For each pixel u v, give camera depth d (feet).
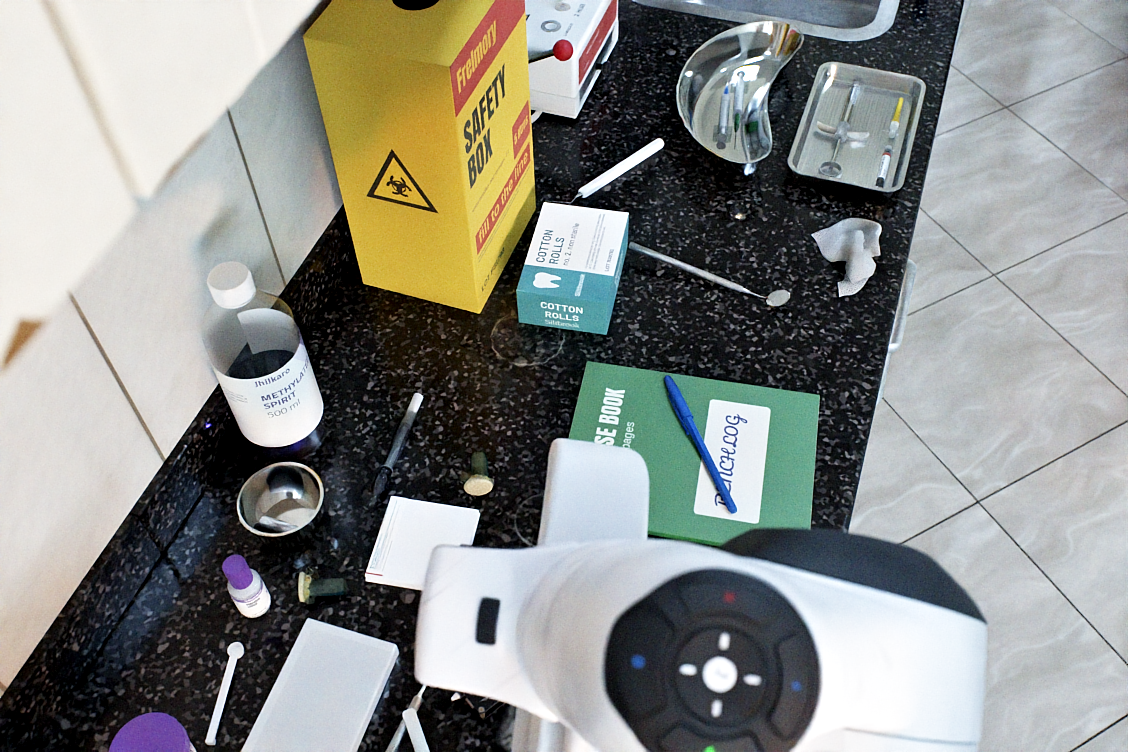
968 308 7.137
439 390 3.166
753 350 3.232
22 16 0.669
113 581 2.661
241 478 2.990
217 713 2.556
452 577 1.597
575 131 3.884
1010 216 7.665
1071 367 6.810
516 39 3.023
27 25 0.675
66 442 2.399
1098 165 7.977
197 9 0.831
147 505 2.720
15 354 0.737
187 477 2.865
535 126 3.906
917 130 3.843
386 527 2.851
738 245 3.507
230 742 2.532
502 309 3.358
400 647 2.669
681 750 1.131
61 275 0.762
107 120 0.780
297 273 3.202
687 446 2.999
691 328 3.292
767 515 2.856
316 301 3.319
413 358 3.244
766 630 1.152
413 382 3.187
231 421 3.011
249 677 2.630
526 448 3.031
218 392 2.931
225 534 2.881
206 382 2.890
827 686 1.168
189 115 0.856
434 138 2.828
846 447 3.008
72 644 2.565
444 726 2.543
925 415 6.606
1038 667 5.595
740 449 2.988
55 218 0.742
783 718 1.136
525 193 3.477
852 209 3.600
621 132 3.874
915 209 3.595
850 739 1.282
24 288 0.731
